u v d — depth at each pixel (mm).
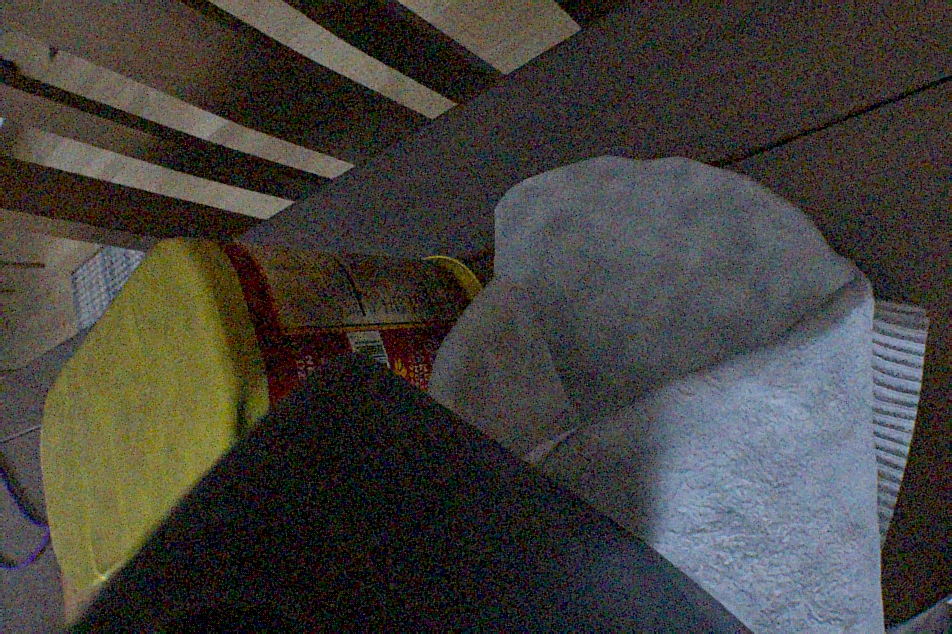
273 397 99
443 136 176
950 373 105
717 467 85
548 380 108
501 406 95
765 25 123
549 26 1018
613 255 129
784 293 109
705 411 84
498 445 71
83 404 130
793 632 85
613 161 132
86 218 388
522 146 159
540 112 156
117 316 121
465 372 91
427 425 50
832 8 116
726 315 117
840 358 87
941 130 106
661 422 84
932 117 106
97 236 406
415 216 183
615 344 129
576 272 132
